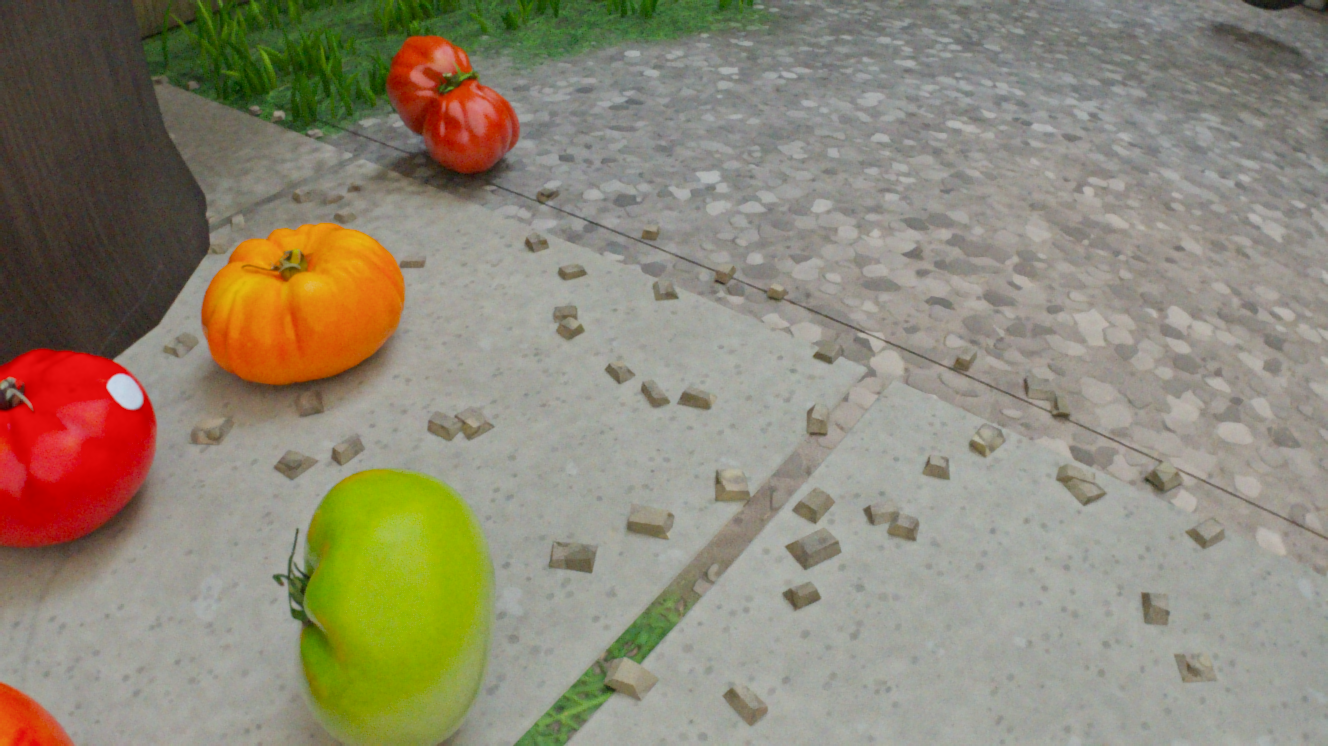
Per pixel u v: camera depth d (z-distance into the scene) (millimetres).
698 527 363
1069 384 442
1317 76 954
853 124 691
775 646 319
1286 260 561
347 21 915
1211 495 382
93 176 409
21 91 351
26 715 213
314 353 397
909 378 443
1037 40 920
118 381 338
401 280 445
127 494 333
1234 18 1142
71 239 405
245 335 388
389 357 445
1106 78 835
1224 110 798
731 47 832
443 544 248
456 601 244
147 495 363
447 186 594
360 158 631
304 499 367
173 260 486
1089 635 321
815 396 429
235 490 369
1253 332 487
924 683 307
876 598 336
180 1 933
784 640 321
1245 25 1116
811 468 393
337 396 420
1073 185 627
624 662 306
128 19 448
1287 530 364
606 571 344
